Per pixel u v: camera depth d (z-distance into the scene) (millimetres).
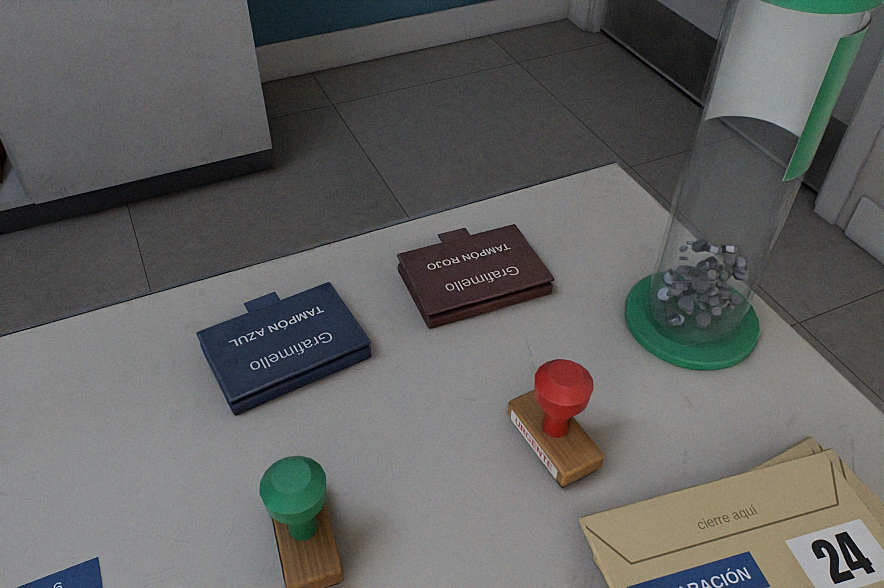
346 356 518
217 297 571
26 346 535
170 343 538
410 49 2401
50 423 489
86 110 1604
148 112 1663
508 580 417
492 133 2080
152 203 1853
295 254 606
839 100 1752
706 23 2065
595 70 2330
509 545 432
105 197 1814
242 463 469
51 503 449
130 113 1648
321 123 2110
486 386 513
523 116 2142
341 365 518
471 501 451
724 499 436
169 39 1581
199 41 1610
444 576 419
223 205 1849
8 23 1438
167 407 499
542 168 1966
